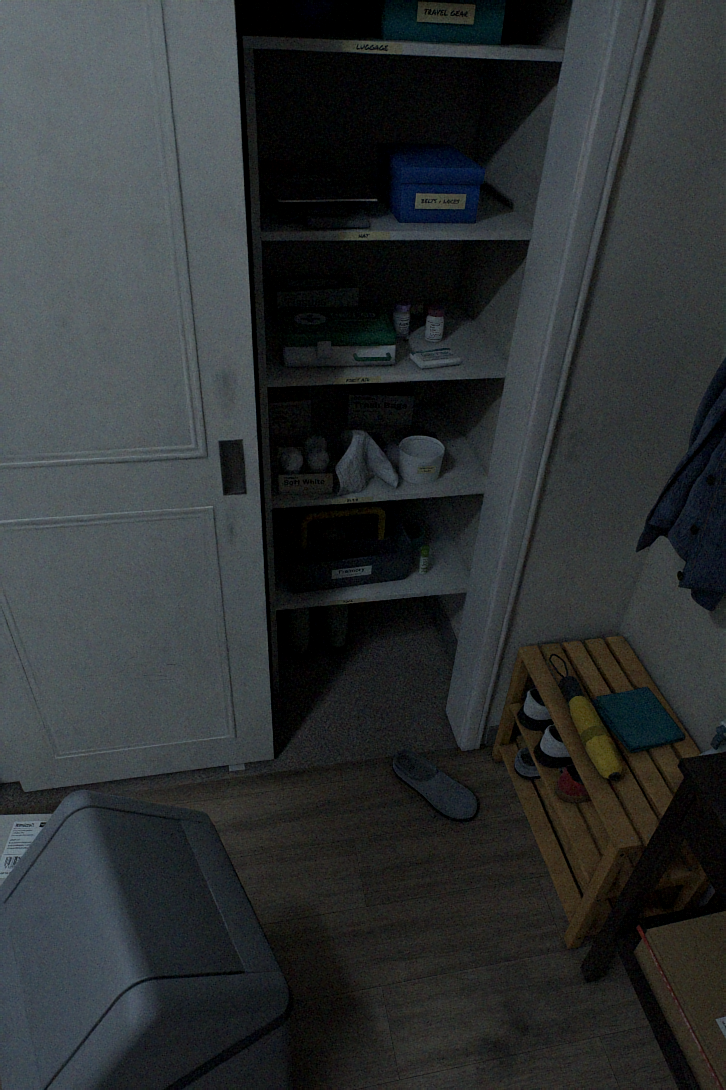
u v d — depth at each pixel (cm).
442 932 171.3
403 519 241.3
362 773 205.4
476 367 172.6
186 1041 89.2
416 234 148.2
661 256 130.6
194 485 145.2
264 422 168.1
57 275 116.2
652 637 179.2
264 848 186.1
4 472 135.6
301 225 147.3
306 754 209.7
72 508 143.1
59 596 155.9
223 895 107.4
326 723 218.9
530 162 156.5
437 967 165.1
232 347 129.1
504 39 161.3
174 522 149.8
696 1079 129.4
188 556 155.9
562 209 124.6
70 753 187.5
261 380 161.5
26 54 98.3
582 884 173.6
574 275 127.9
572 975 165.0
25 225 110.9
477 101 180.8
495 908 176.4
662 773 156.9
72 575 153.1
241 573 161.6
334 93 173.8
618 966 167.0
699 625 160.4
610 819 146.4
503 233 151.5
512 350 150.8
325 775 204.3
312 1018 155.7
